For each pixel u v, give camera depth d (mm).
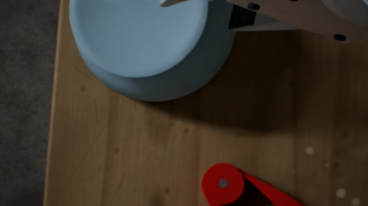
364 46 692
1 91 1559
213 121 679
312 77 687
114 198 668
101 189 669
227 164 653
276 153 678
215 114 680
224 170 653
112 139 674
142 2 617
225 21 630
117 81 633
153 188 671
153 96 642
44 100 1560
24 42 1573
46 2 1584
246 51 688
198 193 671
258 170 675
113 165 672
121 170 672
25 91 1561
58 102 677
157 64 607
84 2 623
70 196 667
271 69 687
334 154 679
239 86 684
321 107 684
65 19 686
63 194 667
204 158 675
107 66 613
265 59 687
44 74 1566
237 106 682
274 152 678
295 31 691
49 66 1569
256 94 683
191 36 604
